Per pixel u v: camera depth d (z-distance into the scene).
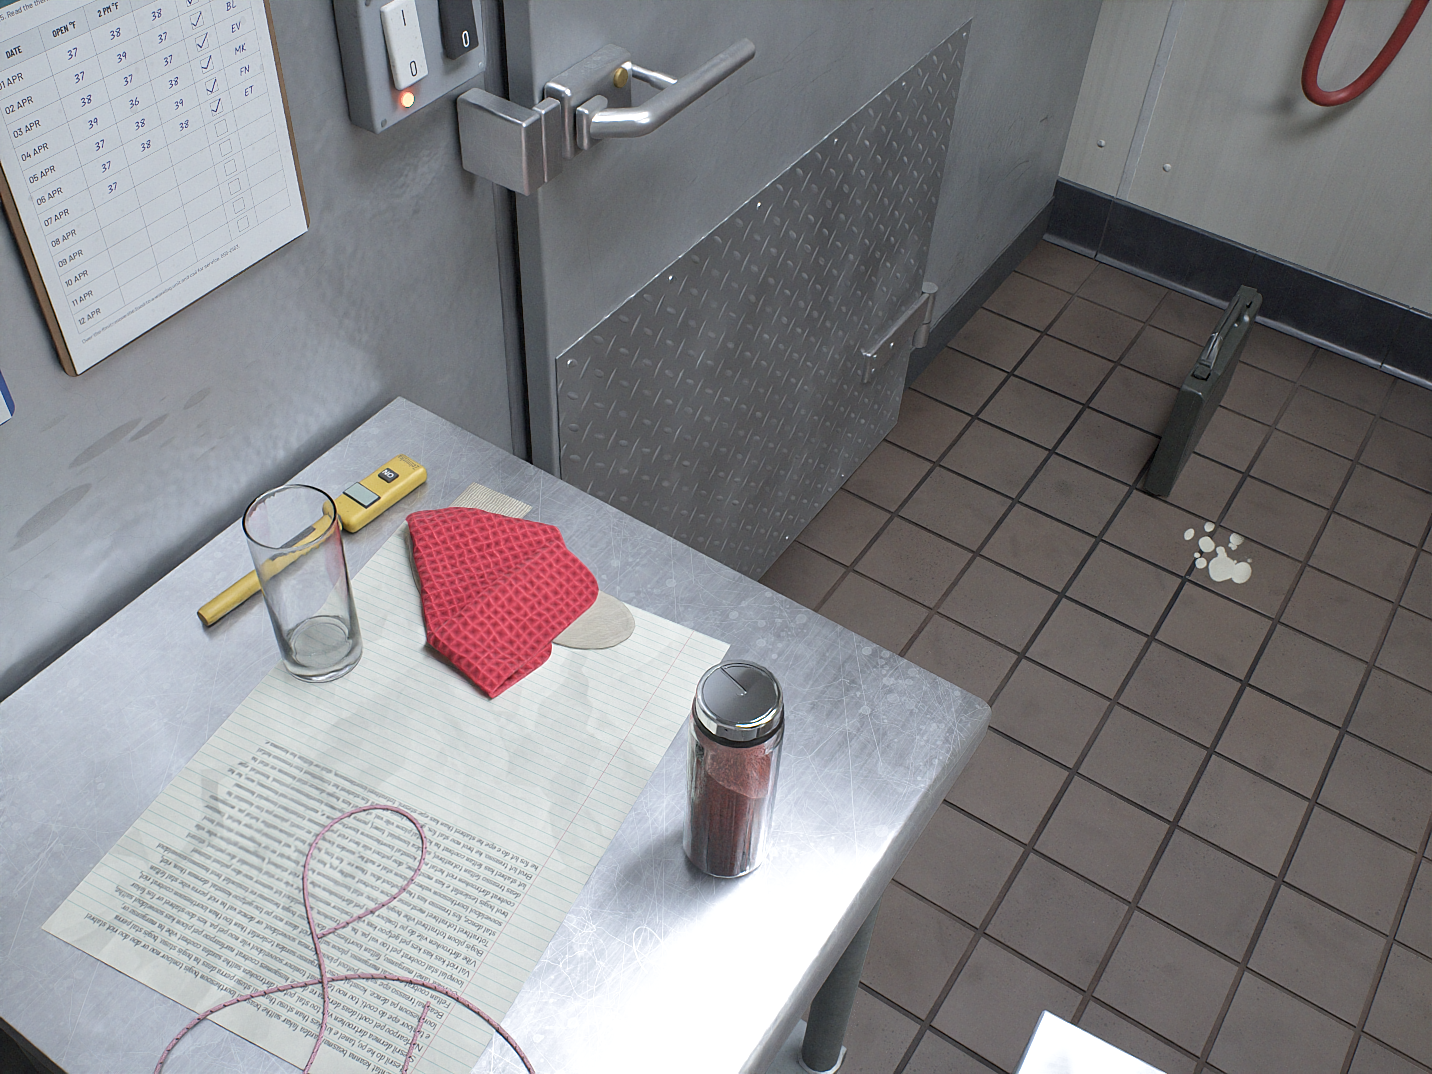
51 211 0.876
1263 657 2.228
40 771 0.978
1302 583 2.344
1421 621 2.297
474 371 1.380
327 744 1.004
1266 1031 1.792
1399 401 2.692
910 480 2.473
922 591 2.292
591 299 1.424
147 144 0.917
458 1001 0.876
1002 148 2.518
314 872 0.933
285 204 1.048
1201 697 2.166
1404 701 2.179
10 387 0.919
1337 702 2.171
